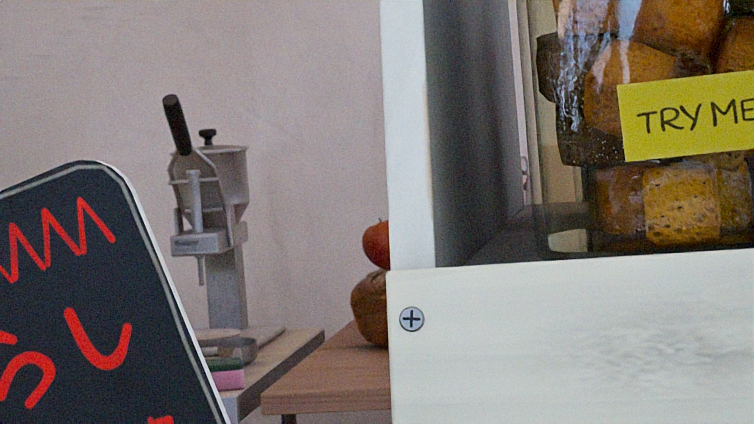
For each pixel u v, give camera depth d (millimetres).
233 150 3028
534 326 542
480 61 713
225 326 3087
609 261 542
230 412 2545
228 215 2990
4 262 508
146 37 3432
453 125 623
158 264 504
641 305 538
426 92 572
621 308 539
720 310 534
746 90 558
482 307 546
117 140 3433
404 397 544
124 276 505
